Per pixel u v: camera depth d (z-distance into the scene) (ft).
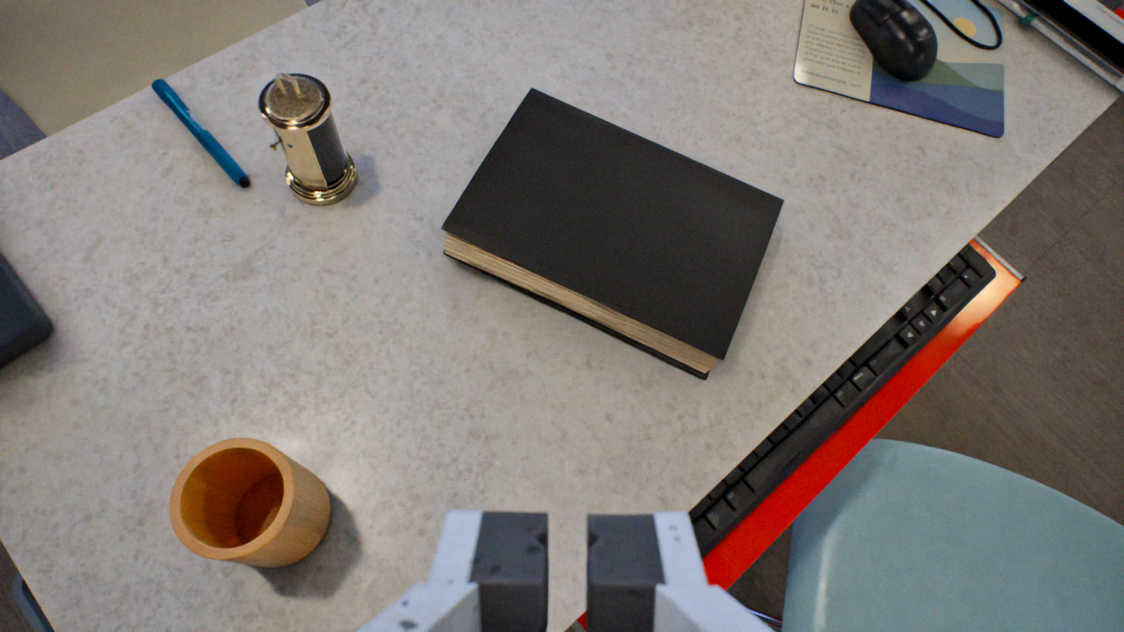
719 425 1.780
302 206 1.893
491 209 1.779
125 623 1.476
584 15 2.261
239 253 1.822
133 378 1.671
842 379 2.034
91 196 1.839
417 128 2.028
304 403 1.691
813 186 2.096
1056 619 2.446
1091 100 2.353
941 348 2.170
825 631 2.351
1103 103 2.354
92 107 2.888
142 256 1.791
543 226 1.775
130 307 1.737
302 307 1.783
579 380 1.787
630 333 1.799
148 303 1.745
